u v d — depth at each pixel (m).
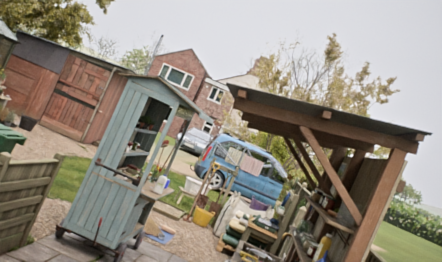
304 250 3.727
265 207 10.610
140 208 6.522
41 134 13.779
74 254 5.955
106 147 6.074
